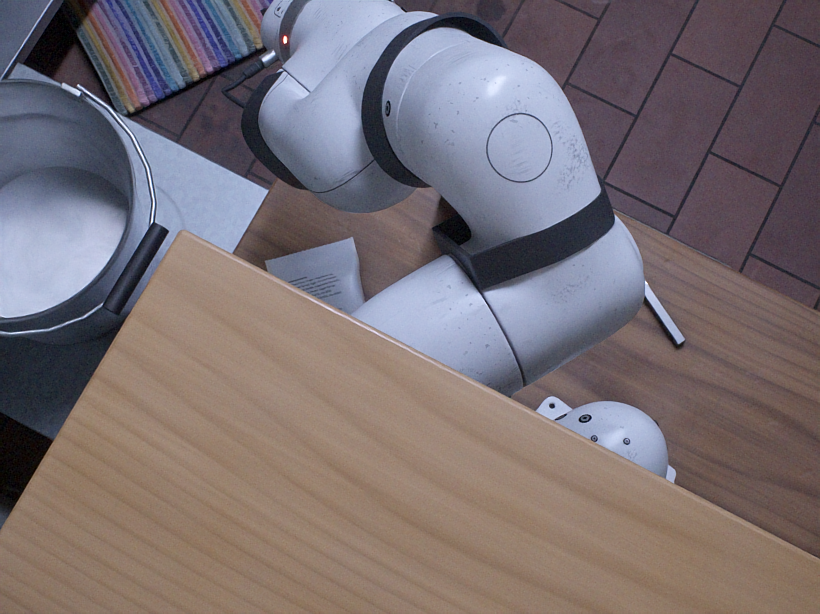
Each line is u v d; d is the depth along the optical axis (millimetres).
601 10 2150
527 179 626
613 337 1118
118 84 2091
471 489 550
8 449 1983
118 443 556
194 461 553
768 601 538
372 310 660
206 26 2111
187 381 562
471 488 550
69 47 2141
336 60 817
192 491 550
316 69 822
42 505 549
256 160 2092
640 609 538
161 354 565
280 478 551
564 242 640
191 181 1598
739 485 1087
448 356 643
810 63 2125
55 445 556
